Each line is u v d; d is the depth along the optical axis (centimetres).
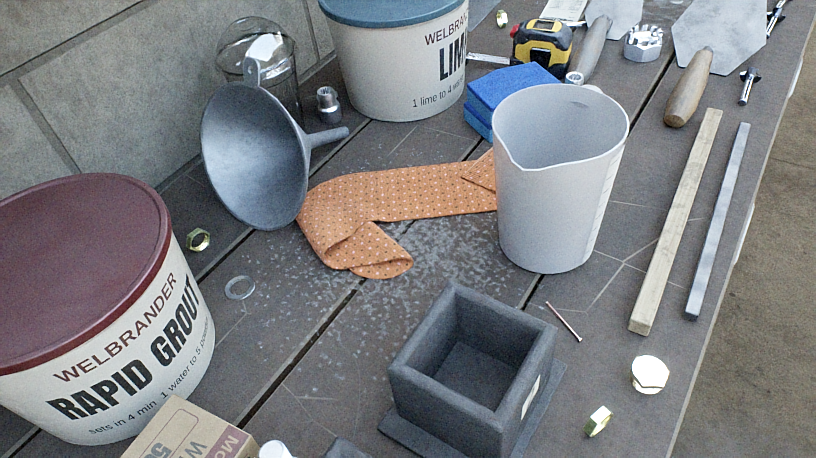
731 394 131.9
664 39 82.6
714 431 126.5
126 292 39.0
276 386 51.0
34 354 36.2
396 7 65.7
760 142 65.0
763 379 133.6
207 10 70.8
